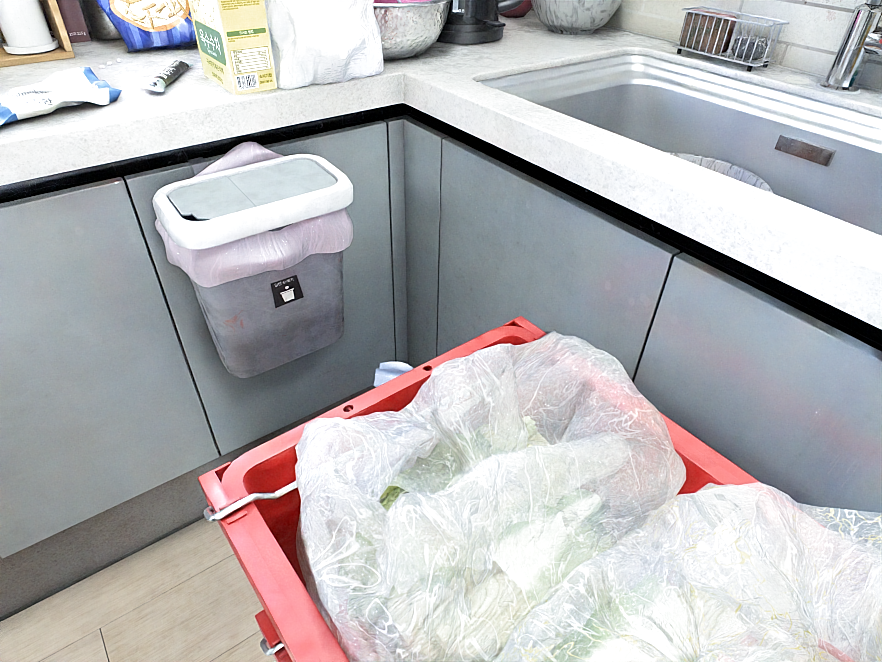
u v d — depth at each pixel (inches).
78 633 41.29
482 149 36.18
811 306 22.98
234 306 32.31
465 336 43.18
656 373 28.95
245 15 30.13
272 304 33.89
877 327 19.36
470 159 34.91
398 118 39.42
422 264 44.53
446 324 44.90
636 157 25.83
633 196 25.60
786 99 36.85
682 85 41.45
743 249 22.27
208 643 41.03
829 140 34.70
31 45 36.82
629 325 29.26
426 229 42.13
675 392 28.37
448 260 41.22
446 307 43.93
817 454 23.33
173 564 45.72
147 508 44.81
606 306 30.10
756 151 38.45
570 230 30.22
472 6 41.97
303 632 18.14
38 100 29.11
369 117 39.57
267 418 46.44
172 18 38.90
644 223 28.19
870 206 34.11
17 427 34.12
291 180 32.22
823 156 35.01
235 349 34.33
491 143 32.10
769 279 24.02
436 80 35.11
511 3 44.36
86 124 27.86
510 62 39.10
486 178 34.33
